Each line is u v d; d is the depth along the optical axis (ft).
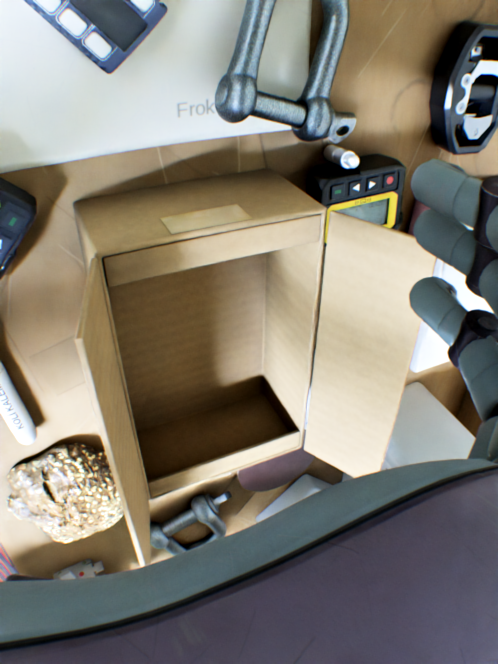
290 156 1.140
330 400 1.225
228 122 0.962
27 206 0.859
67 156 0.929
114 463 0.806
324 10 0.936
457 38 1.085
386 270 0.946
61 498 1.303
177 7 0.852
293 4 0.931
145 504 1.160
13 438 1.271
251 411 1.492
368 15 1.006
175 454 1.364
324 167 1.143
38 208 0.968
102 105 0.903
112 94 0.899
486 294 0.429
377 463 1.235
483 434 0.381
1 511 1.403
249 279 1.283
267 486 1.791
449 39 1.117
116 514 1.433
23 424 1.193
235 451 1.301
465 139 1.292
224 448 1.383
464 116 1.179
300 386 1.279
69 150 0.924
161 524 1.702
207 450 1.377
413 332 0.978
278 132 1.091
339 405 1.214
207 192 1.014
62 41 0.807
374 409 1.149
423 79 1.157
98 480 1.349
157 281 1.173
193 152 1.039
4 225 0.859
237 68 0.904
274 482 1.794
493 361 0.428
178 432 1.425
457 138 1.294
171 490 1.274
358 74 1.082
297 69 1.018
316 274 1.054
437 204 0.425
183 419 1.464
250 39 0.880
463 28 1.077
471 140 1.280
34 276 1.048
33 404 1.237
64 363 1.208
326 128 1.023
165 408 1.422
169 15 0.855
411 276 0.918
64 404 1.280
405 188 1.339
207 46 0.917
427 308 0.500
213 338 1.347
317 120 1.004
